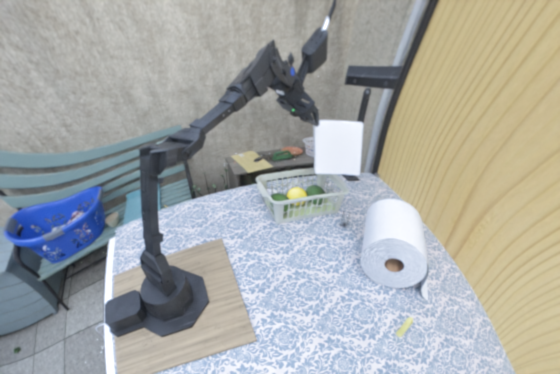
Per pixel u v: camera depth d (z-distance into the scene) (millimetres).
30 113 1060
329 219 883
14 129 1087
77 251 1331
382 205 688
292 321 715
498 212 552
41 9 930
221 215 893
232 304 723
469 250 722
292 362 669
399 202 672
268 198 772
